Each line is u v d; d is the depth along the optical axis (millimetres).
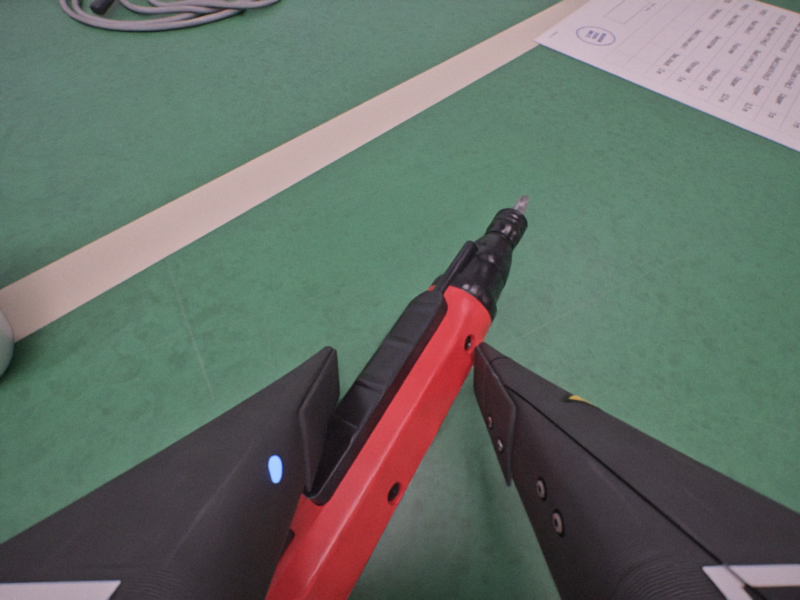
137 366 138
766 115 234
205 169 193
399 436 101
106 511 51
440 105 229
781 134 224
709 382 142
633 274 167
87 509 52
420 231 176
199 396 133
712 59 268
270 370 139
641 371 143
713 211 189
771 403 139
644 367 144
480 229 178
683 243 178
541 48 269
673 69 259
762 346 151
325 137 209
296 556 87
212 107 220
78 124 208
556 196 191
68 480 118
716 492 52
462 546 112
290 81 237
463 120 222
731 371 145
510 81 245
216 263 163
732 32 290
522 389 87
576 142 215
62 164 191
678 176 202
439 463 124
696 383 142
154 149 199
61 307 149
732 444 130
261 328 147
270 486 64
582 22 291
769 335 153
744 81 254
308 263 164
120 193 182
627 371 143
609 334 151
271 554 63
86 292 153
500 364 103
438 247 171
